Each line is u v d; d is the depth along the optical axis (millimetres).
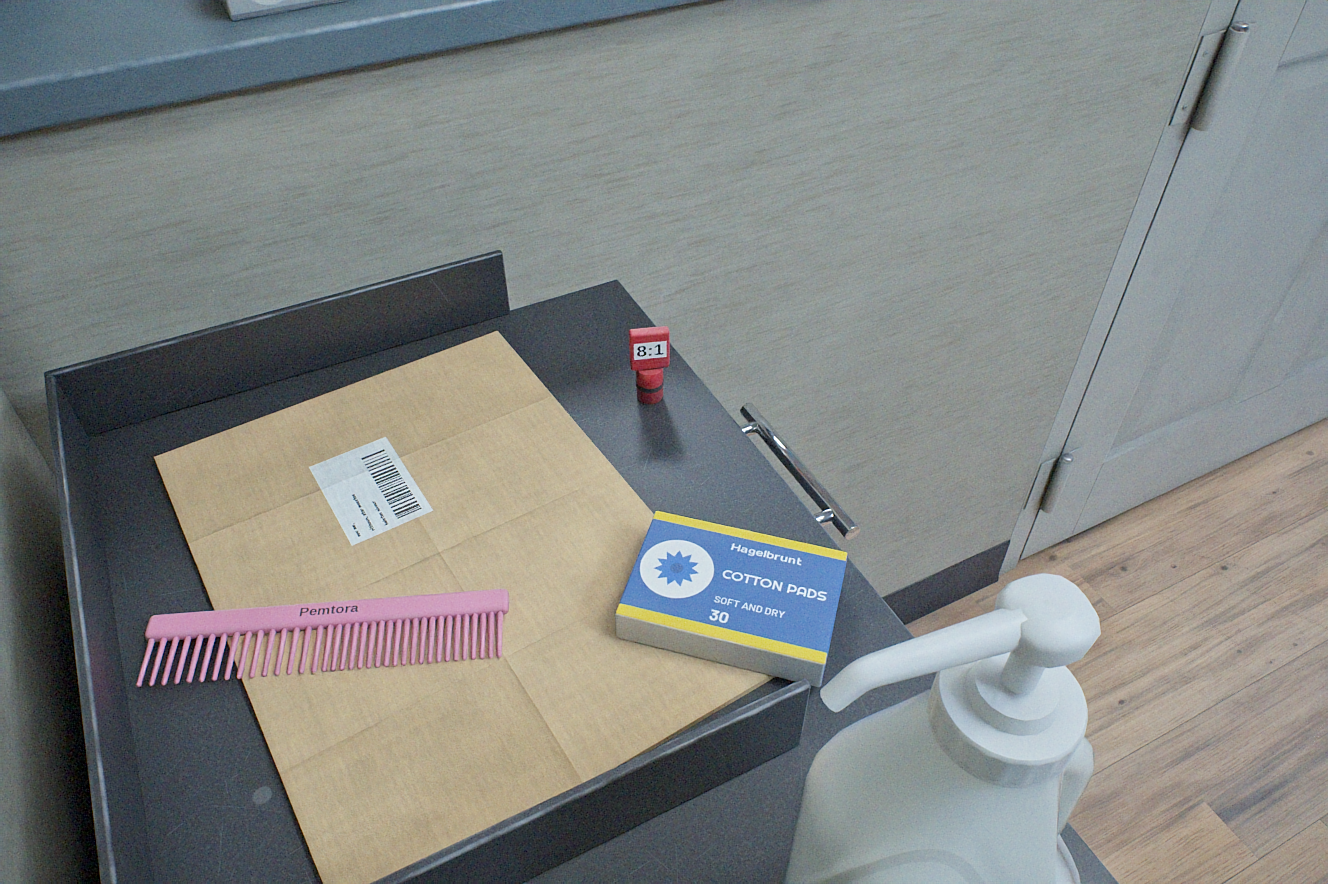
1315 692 1524
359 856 446
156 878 444
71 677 611
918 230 1030
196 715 502
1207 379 1588
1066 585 270
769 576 533
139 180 643
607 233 846
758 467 629
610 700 504
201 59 604
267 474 616
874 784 317
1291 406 1820
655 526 558
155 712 503
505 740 488
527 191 783
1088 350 1348
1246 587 1667
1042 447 1462
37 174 613
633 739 488
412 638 526
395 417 653
